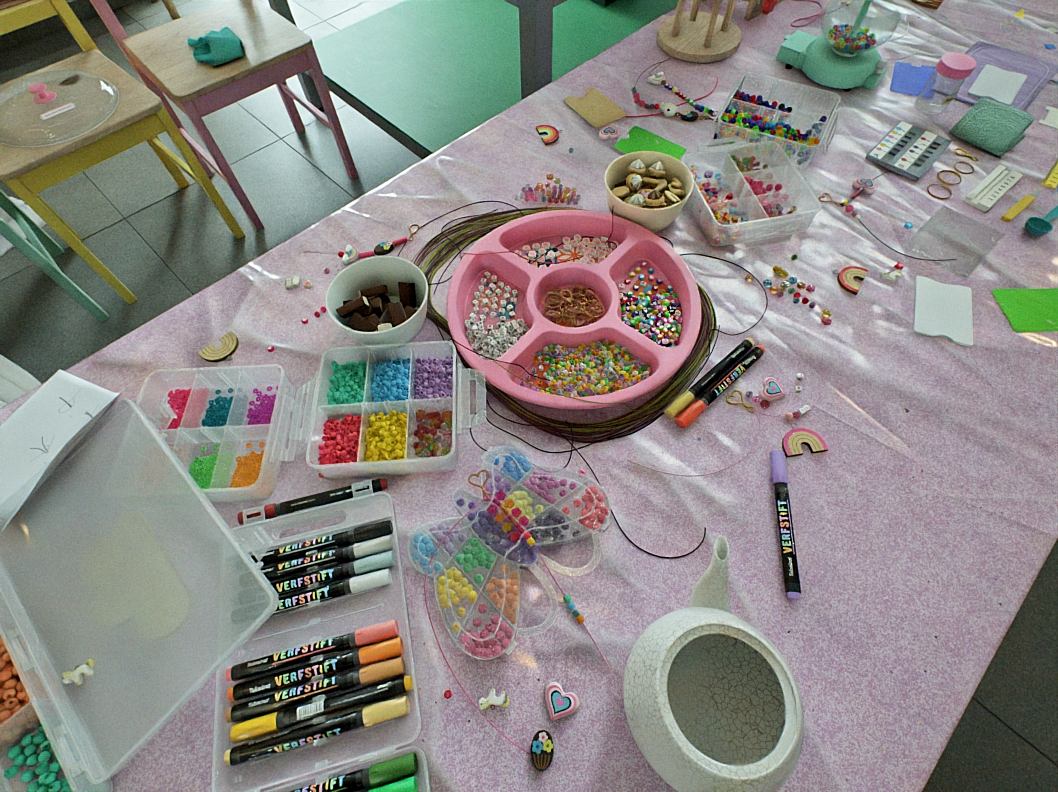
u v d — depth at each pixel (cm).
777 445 55.5
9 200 158.4
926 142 78.1
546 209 73.2
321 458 54.2
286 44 152.1
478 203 74.7
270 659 45.0
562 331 59.6
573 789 41.4
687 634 39.6
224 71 145.7
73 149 131.8
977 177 75.3
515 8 203.6
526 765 42.2
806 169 76.9
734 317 63.9
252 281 68.1
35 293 167.4
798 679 44.8
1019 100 83.4
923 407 57.4
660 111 84.5
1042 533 50.6
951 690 44.3
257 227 178.5
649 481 53.7
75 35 148.6
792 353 61.2
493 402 58.6
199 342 63.4
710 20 87.4
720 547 42.8
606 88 87.8
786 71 89.2
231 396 59.0
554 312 63.6
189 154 152.1
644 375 58.7
